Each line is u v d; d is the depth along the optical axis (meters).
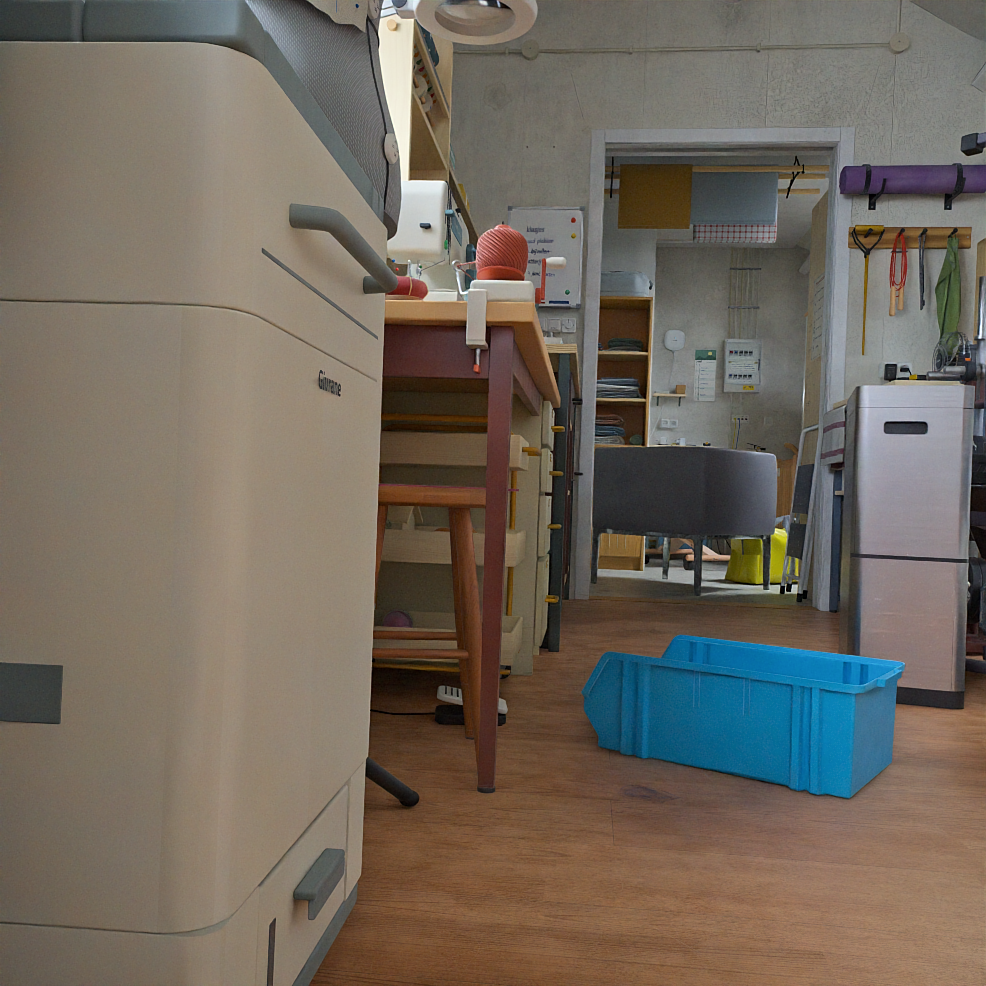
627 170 5.481
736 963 0.969
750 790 1.548
